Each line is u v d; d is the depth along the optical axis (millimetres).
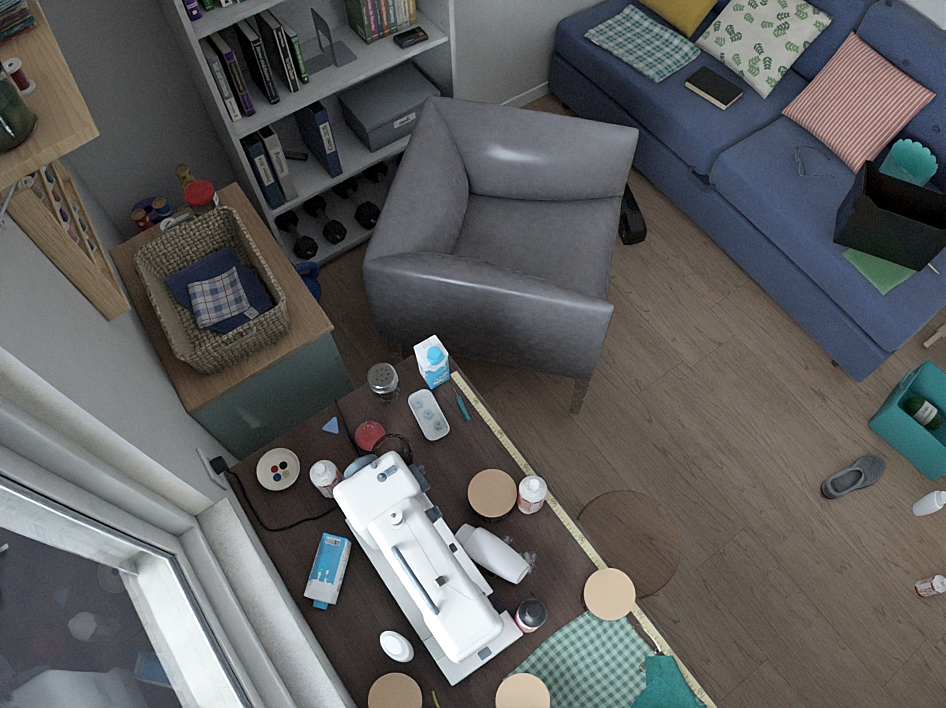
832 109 2254
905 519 2125
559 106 3023
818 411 2315
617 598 1267
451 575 1090
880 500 2159
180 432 1289
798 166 2290
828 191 2239
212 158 2225
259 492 1452
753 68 2418
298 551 1392
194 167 2205
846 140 2238
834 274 2131
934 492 2032
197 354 1400
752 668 1927
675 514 2157
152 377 1335
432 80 2358
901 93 2116
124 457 922
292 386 1685
